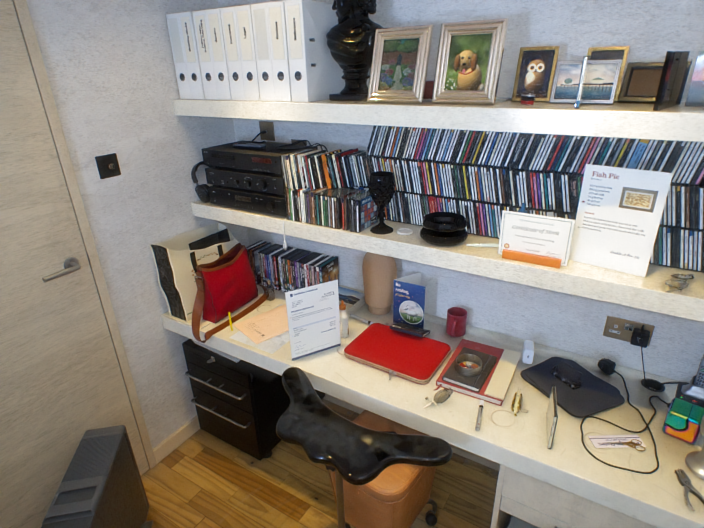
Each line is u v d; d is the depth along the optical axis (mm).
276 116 1658
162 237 2011
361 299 2104
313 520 1934
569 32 1377
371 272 1966
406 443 1310
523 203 1417
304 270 2135
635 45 1306
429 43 1391
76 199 1649
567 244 1323
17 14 1395
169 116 1922
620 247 1298
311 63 1581
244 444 2180
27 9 1411
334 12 1634
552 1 1371
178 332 2052
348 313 2028
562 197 1423
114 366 1919
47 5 1466
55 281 1645
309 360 1737
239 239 2424
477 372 1557
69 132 1598
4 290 1511
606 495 1203
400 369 1622
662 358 1581
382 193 1587
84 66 1597
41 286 1608
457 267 1496
